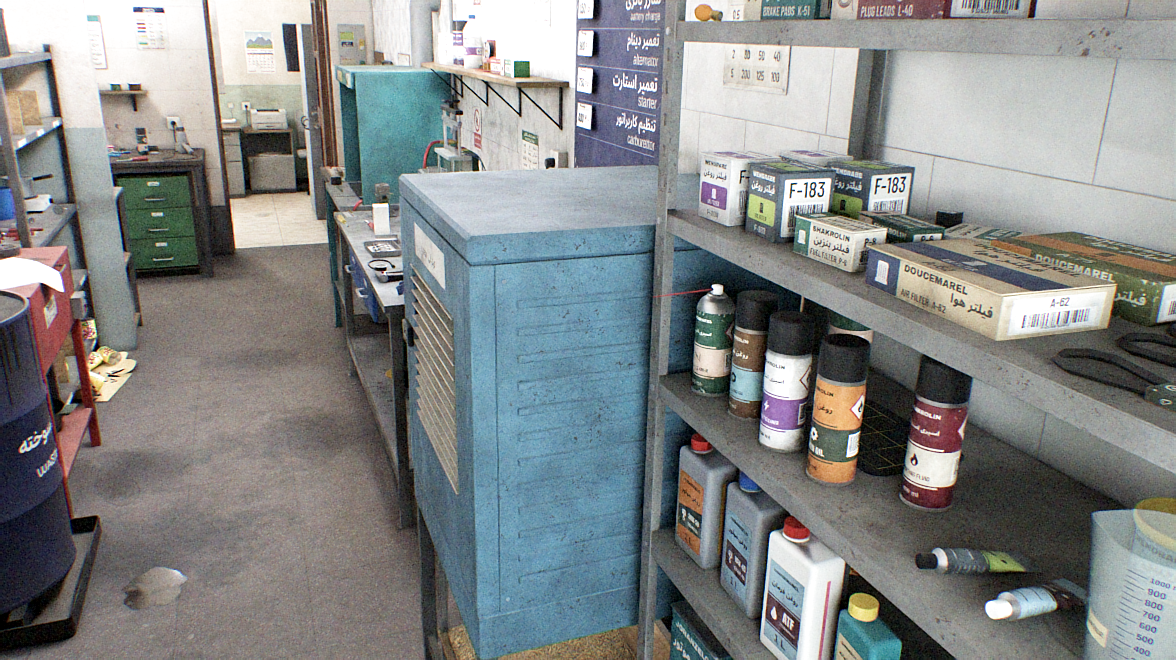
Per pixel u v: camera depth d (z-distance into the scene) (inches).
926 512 44.83
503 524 64.06
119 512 132.67
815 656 50.50
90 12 249.93
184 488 139.90
